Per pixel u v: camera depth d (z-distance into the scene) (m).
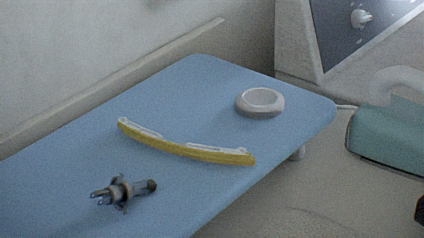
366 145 1.160
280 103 1.133
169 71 1.259
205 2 1.389
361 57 1.458
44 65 1.129
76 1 1.144
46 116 1.134
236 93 1.193
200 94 1.193
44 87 1.140
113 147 1.071
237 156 1.011
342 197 1.100
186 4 1.348
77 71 1.185
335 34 1.394
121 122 1.089
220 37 1.419
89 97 1.191
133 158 1.047
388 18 1.531
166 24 1.320
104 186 0.994
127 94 1.197
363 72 1.408
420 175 1.128
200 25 1.396
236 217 1.065
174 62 1.333
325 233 0.977
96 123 1.126
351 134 1.171
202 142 1.077
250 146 1.066
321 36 1.362
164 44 1.330
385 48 1.489
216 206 0.962
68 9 1.136
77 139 1.090
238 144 1.071
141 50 1.288
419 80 1.111
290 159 1.172
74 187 0.993
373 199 1.095
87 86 1.211
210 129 1.106
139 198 0.971
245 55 1.537
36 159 1.049
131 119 1.133
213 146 1.068
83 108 1.188
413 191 1.109
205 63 1.281
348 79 1.386
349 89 1.355
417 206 1.014
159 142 1.046
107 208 0.955
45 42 1.118
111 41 1.225
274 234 0.978
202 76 1.242
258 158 1.041
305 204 1.087
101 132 1.105
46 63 1.131
